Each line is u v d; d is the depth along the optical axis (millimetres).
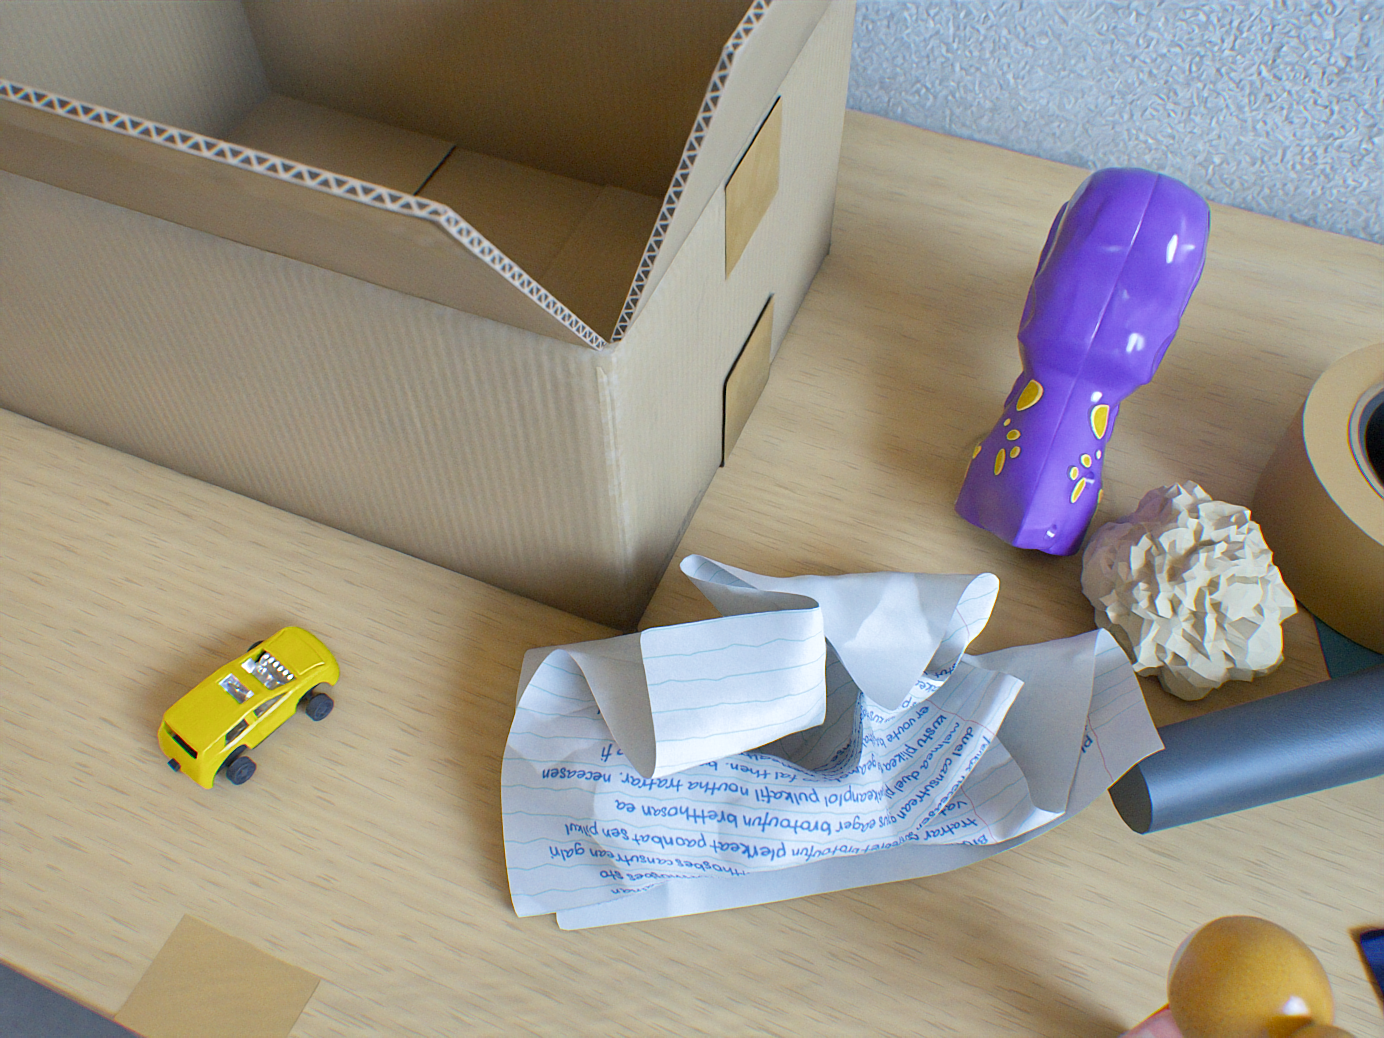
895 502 482
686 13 495
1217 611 405
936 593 411
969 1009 372
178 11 552
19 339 456
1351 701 382
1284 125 548
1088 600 455
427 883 395
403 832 405
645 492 401
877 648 406
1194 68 545
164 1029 369
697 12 493
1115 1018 370
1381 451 479
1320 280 552
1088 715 403
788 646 358
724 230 393
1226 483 486
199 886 395
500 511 414
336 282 351
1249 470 490
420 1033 369
